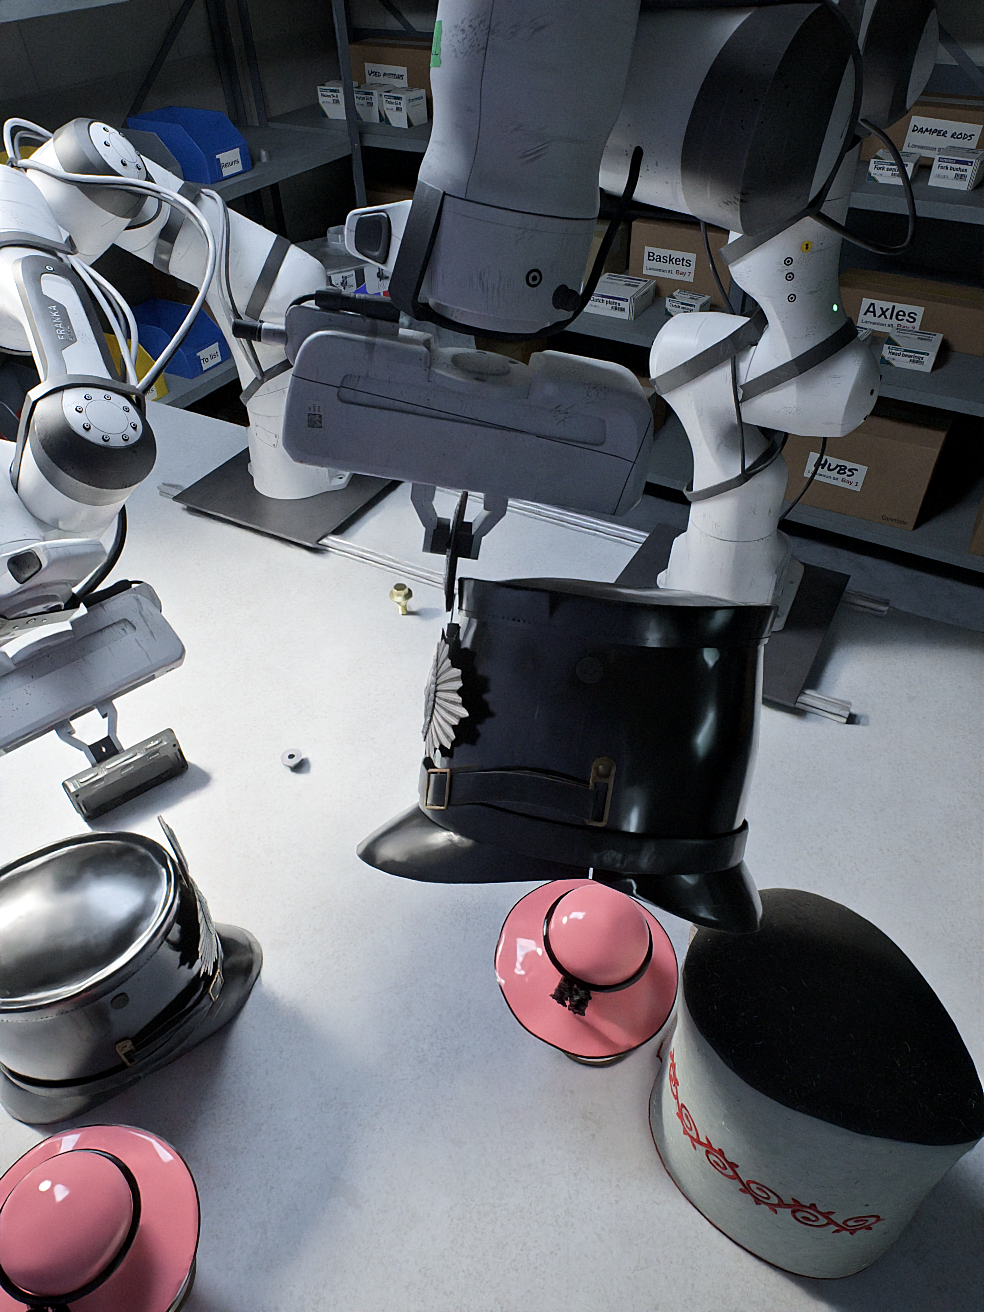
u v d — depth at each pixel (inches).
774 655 45.27
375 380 18.19
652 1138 29.59
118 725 44.40
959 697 44.16
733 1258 27.01
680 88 16.17
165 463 63.41
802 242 33.81
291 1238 27.74
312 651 48.08
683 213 19.14
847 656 46.58
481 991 33.56
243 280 46.93
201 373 88.48
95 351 31.07
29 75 80.68
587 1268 26.93
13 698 28.91
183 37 92.42
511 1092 30.81
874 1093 21.42
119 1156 25.78
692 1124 25.03
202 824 39.72
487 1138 29.74
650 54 16.24
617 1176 28.77
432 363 18.15
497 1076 31.23
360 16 106.54
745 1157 23.44
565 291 16.45
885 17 26.23
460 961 34.49
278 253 46.85
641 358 114.21
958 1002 32.70
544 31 14.01
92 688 29.74
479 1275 26.88
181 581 53.05
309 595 51.70
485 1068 31.44
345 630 49.29
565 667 18.51
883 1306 26.01
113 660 30.16
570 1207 28.16
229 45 95.56
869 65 26.75
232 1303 26.53
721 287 40.51
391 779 41.32
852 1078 21.62
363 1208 28.30
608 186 18.40
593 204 16.23
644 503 108.61
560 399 17.98
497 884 37.00
